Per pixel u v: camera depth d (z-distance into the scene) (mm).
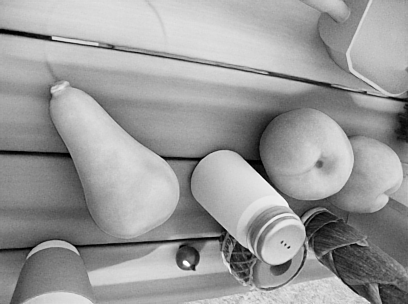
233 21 261
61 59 224
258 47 277
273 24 275
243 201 232
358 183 293
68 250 256
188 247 311
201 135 287
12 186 241
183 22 246
